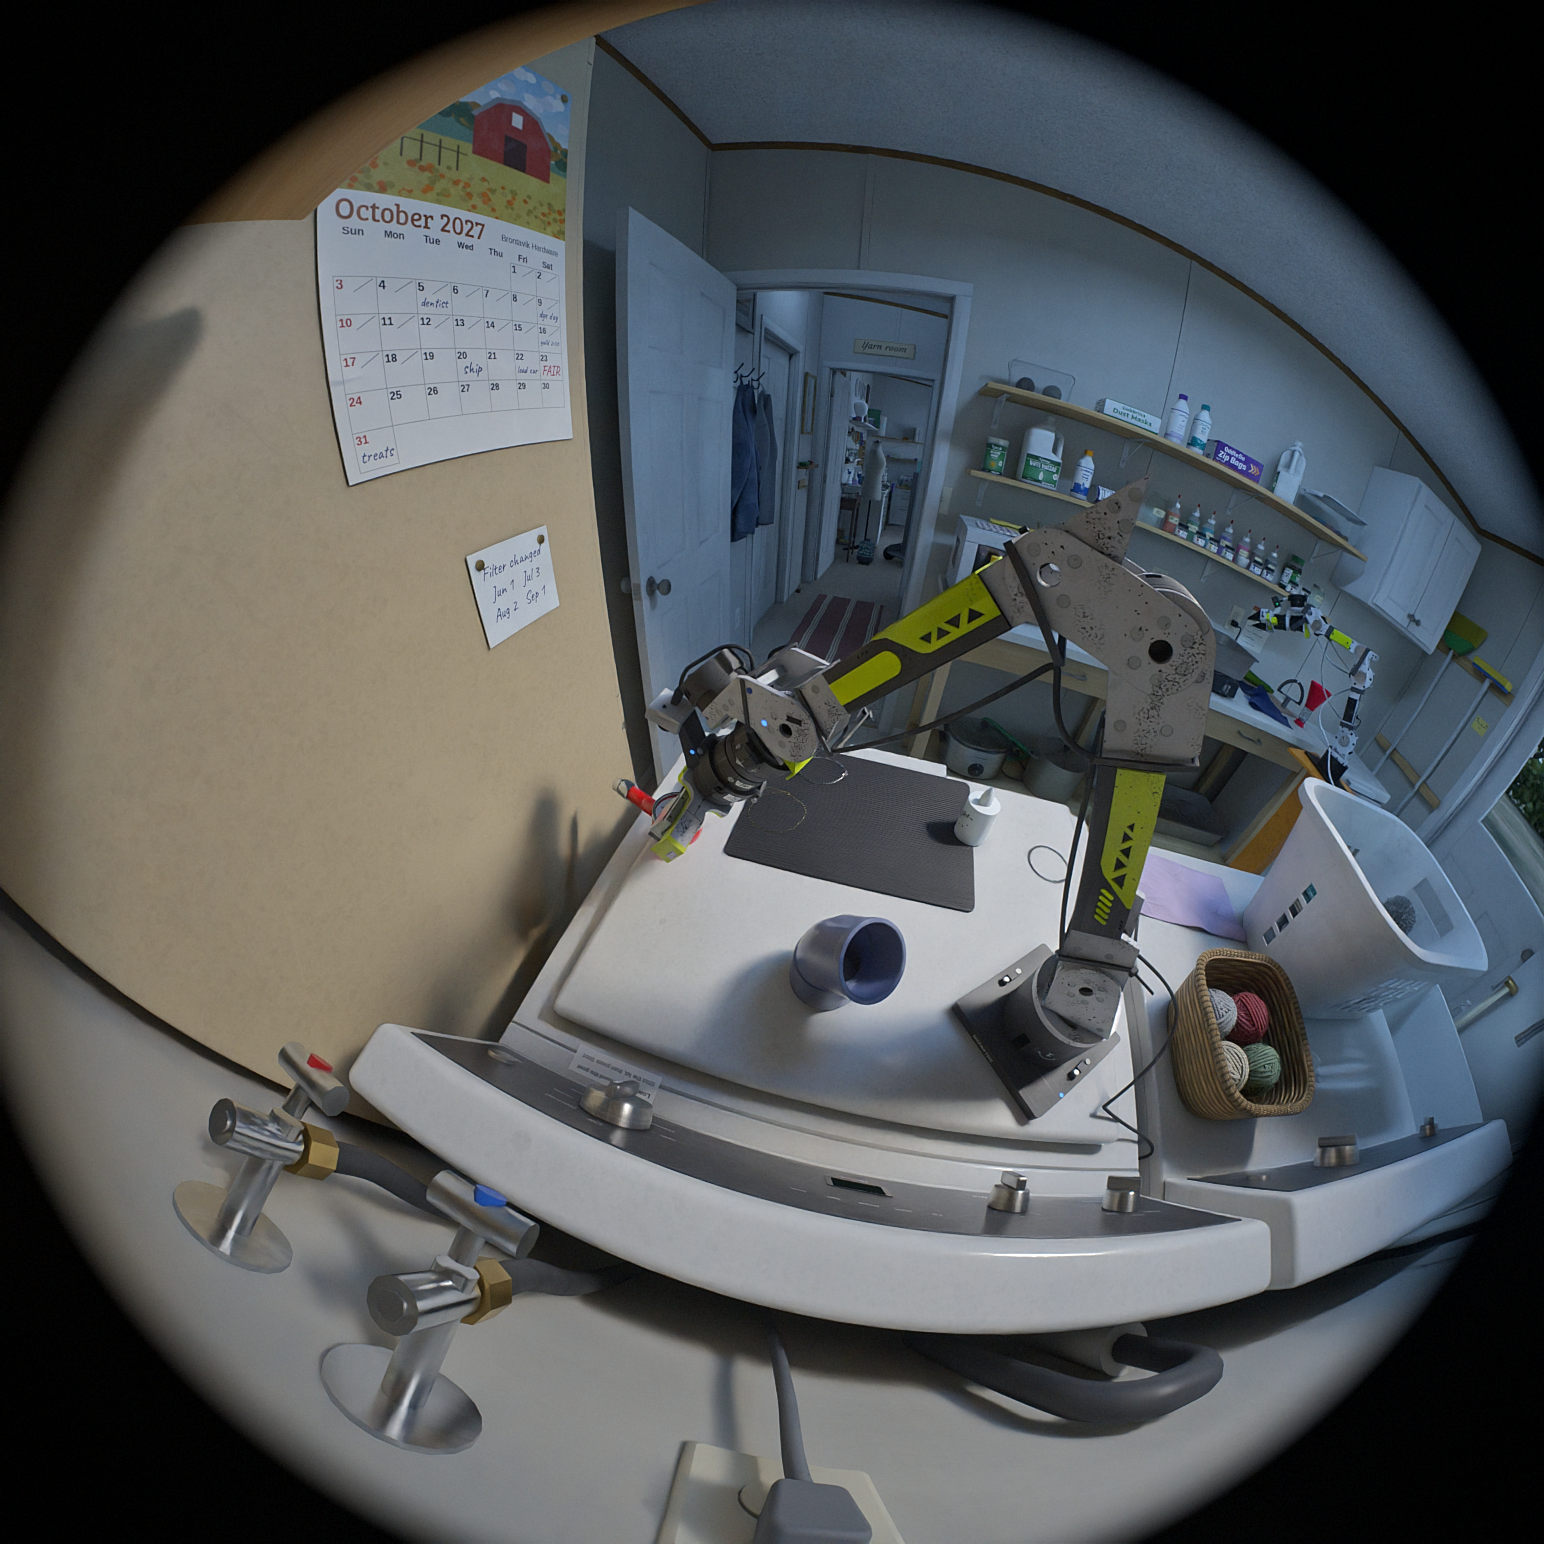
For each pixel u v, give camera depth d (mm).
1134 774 199
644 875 522
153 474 67
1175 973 458
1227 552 1117
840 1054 385
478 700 377
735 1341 201
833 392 3022
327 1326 51
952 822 605
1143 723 187
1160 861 598
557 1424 65
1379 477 606
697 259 843
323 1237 99
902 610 1955
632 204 636
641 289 719
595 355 878
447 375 211
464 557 309
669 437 1140
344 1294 74
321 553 189
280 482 142
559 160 146
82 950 67
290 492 151
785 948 465
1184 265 565
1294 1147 256
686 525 1445
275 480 138
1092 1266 150
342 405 152
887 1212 218
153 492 71
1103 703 1803
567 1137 213
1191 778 1936
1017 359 1026
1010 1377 124
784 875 534
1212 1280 118
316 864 238
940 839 581
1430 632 687
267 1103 179
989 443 1259
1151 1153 307
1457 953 206
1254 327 587
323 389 136
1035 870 550
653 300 785
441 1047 256
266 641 171
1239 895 549
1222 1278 116
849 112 444
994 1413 108
